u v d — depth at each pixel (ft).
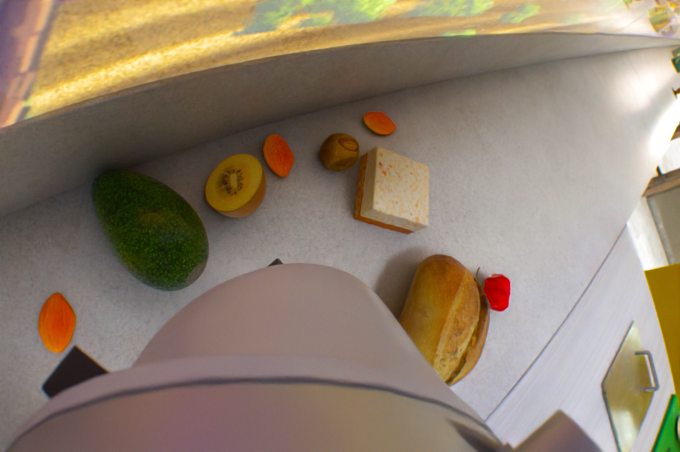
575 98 2.613
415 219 1.298
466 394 1.361
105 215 0.798
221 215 1.102
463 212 1.603
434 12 1.012
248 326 0.186
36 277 0.804
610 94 3.155
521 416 1.477
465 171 1.681
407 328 1.116
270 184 1.205
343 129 1.406
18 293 0.769
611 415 1.815
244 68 0.824
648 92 4.212
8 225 0.792
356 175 1.378
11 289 0.761
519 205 1.826
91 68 0.555
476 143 1.780
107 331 0.864
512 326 1.580
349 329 0.180
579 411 1.697
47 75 0.500
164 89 0.730
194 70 0.747
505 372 1.491
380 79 1.353
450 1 0.980
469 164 1.709
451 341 1.069
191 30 0.616
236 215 1.023
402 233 1.410
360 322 0.191
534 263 1.771
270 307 0.202
